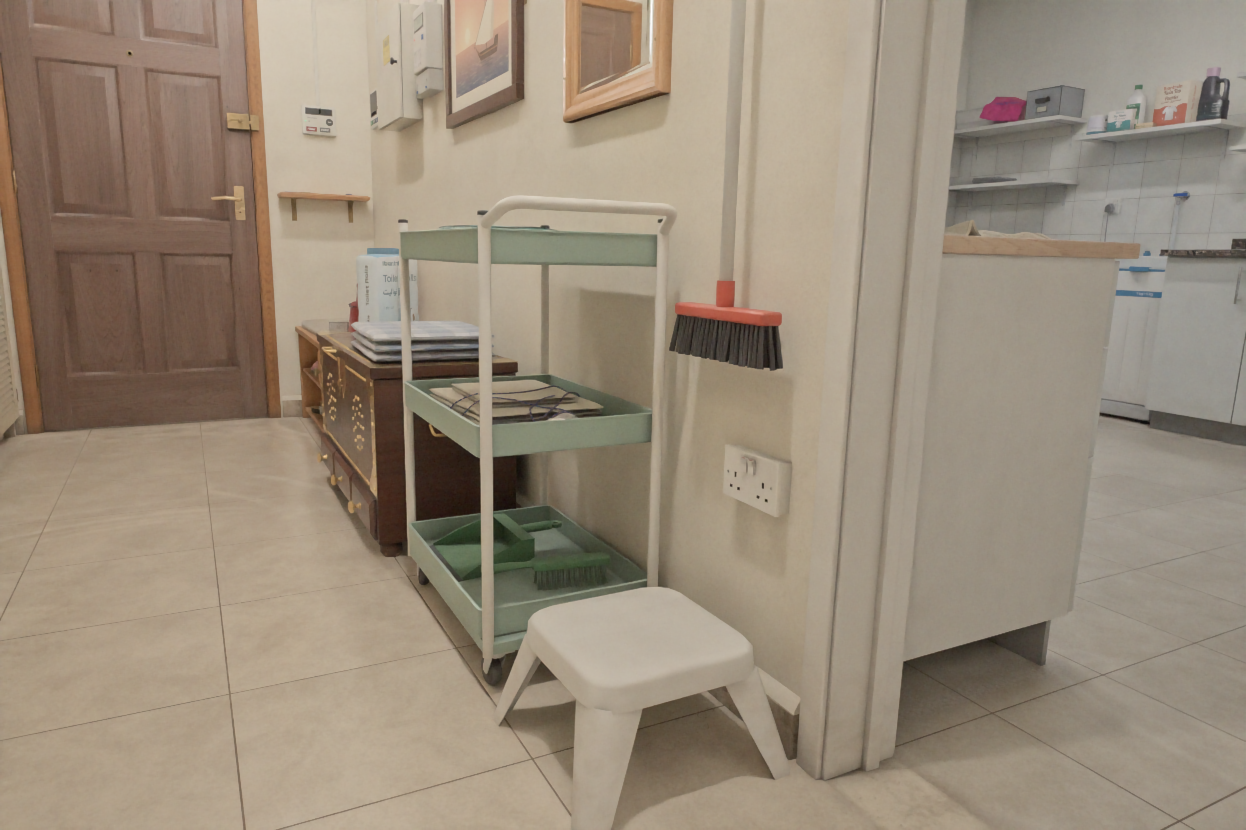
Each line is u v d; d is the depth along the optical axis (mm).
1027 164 5356
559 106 2028
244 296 3857
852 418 1203
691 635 1350
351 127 3936
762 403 1390
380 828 1186
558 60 2014
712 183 1474
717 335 1378
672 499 1678
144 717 1450
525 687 1489
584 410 1744
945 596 1528
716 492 1533
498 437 1470
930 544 1482
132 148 3550
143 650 1689
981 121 5383
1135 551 2411
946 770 1352
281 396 4011
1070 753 1407
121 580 2036
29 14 3310
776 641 1403
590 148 1894
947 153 1193
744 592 1476
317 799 1245
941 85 1149
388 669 1635
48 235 3469
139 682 1565
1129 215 4805
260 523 2478
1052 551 1657
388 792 1265
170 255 3698
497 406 1675
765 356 1289
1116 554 2382
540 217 2184
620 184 1779
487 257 1377
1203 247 4469
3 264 3415
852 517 1239
